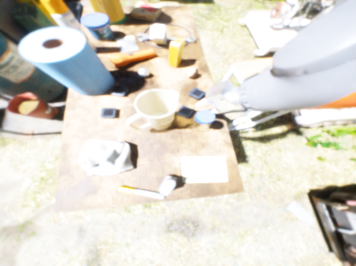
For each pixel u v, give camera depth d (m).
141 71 0.481
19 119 1.287
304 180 1.228
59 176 0.386
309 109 0.193
